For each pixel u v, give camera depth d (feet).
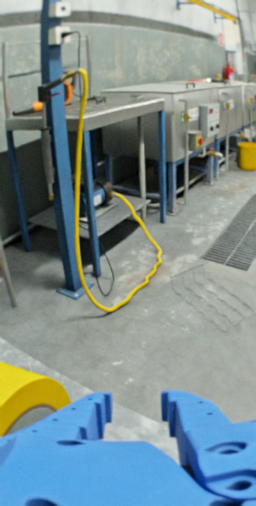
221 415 0.282
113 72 8.936
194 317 5.355
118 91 7.662
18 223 7.664
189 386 4.215
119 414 0.761
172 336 5.027
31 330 5.220
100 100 5.897
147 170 11.578
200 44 12.950
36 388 0.471
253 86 12.213
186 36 11.771
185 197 8.345
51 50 4.041
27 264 6.865
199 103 8.220
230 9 15.197
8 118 5.854
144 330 5.166
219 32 14.401
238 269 6.415
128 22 8.675
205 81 10.701
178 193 9.708
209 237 7.495
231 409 3.830
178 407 0.314
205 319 5.299
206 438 0.165
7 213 7.312
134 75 9.783
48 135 4.618
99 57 8.255
